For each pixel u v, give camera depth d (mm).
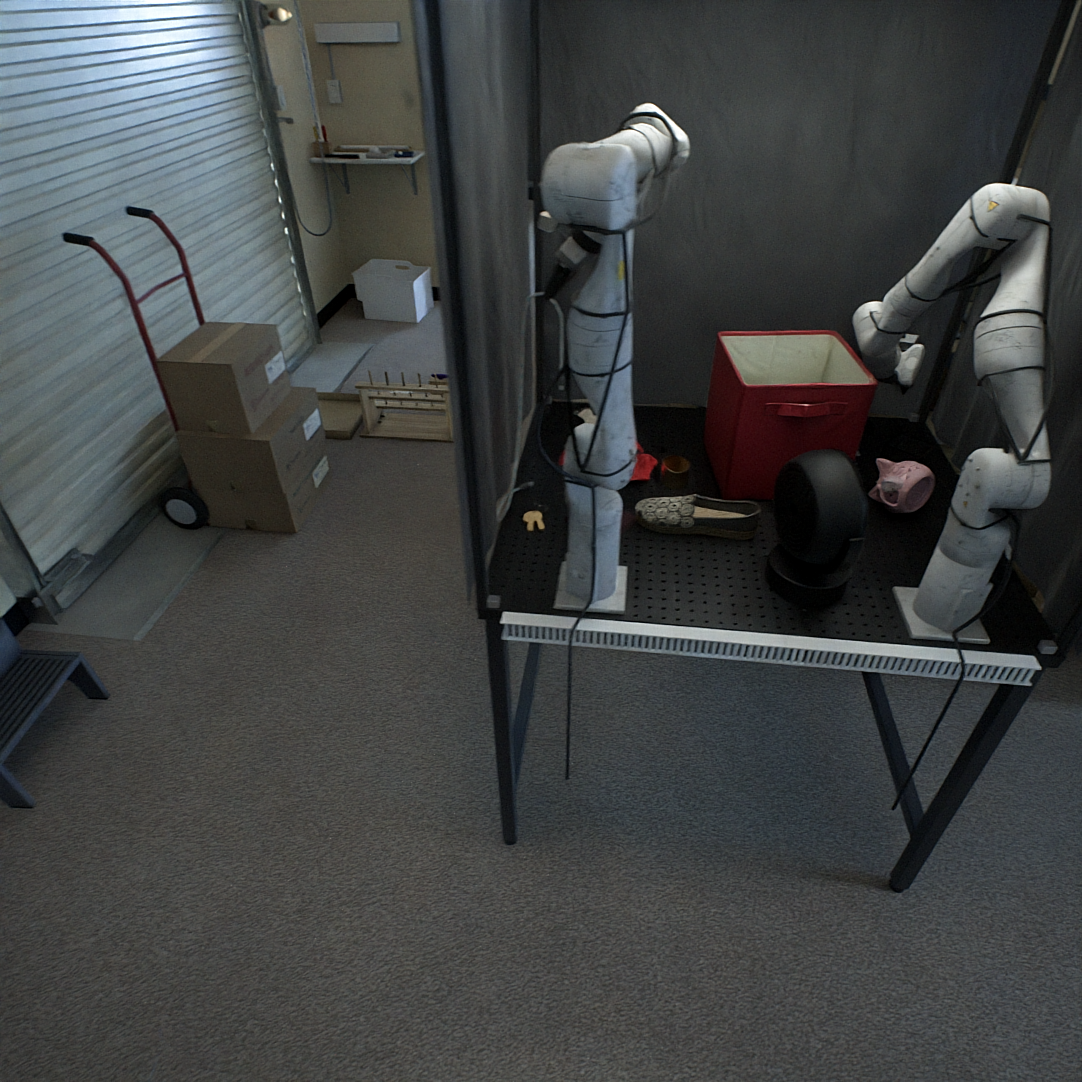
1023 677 1222
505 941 1678
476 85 1111
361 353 4381
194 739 2145
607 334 983
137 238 2868
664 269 1743
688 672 2321
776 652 1265
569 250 1240
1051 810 1918
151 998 1595
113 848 1876
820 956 1641
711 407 1687
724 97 1511
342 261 4983
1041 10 1365
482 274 1280
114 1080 1476
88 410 2690
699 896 1753
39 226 2401
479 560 1269
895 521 1525
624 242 893
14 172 2295
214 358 2562
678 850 1847
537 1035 1527
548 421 1897
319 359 4321
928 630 1254
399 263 4869
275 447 2707
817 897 1747
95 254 2667
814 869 1802
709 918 1712
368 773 2042
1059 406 1314
